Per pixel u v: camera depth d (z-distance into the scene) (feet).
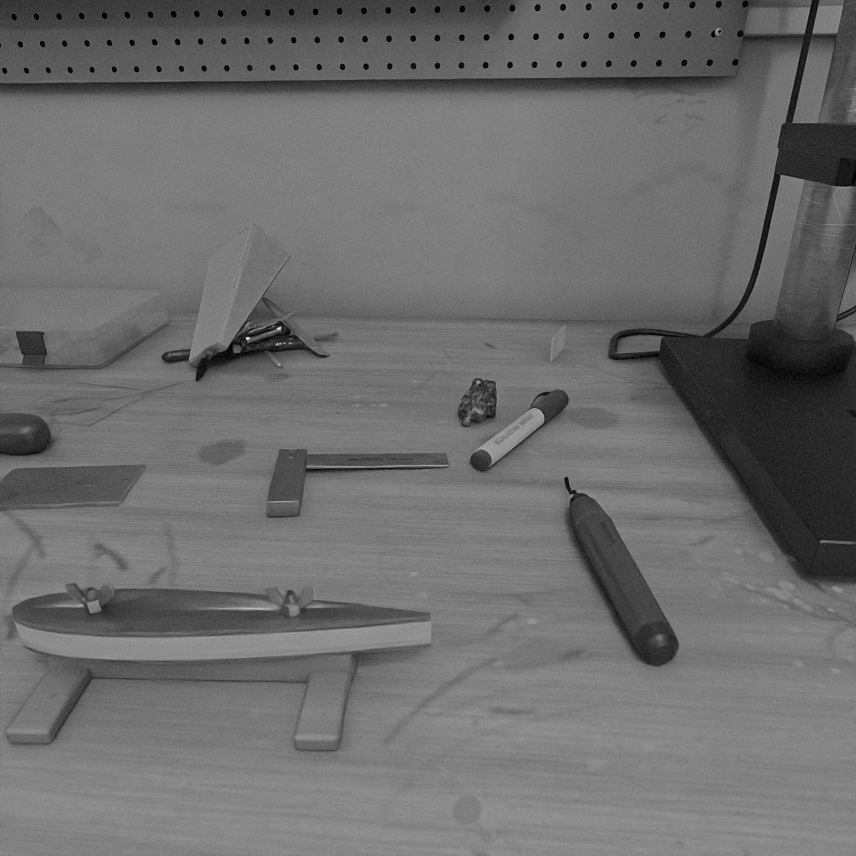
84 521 1.341
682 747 0.856
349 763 0.838
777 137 2.365
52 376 2.088
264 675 0.949
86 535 1.296
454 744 0.862
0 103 2.535
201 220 2.660
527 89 2.366
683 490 1.438
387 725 0.890
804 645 1.019
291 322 2.354
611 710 0.910
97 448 1.634
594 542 1.171
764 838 0.748
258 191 2.593
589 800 0.791
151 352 2.294
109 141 2.561
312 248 2.670
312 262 2.694
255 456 1.592
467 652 1.009
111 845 0.745
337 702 0.892
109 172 2.610
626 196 2.490
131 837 0.753
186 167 2.578
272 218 2.633
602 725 0.888
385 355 2.252
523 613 1.087
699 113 2.353
